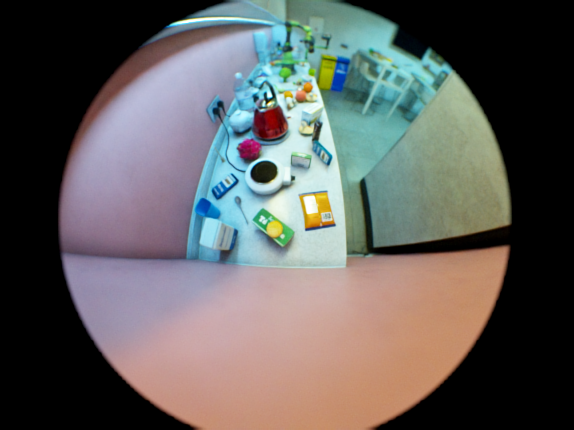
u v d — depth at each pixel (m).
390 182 0.913
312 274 0.333
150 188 0.255
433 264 0.236
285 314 0.108
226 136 0.633
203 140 0.469
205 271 0.266
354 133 1.721
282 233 0.422
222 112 0.562
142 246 0.231
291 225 0.506
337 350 0.053
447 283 0.093
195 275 0.213
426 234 0.552
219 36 0.233
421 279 0.149
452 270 0.132
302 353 0.053
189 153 0.401
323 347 0.058
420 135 0.499
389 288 0.150
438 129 0.347
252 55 0.681
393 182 0.874
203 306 0.101
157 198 0.285
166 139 0.274
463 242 0.596
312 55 1.509
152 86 0.141
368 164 1.573
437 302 0.065
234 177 0.544
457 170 0.301
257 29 0.522
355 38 0.885
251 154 0.523
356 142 1.671
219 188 0.528
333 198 0.528
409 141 0.613
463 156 0.244
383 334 0.057
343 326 0.080
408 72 1.121
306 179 0.550
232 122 0.541
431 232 0.512
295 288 0.202
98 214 0.108
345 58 1.378
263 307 0.122
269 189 0.489
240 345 0.057
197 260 0.428
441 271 0.153
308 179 0.550
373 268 0.361
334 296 0.155
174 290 0.118
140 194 0.223
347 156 1.602
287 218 0.513
